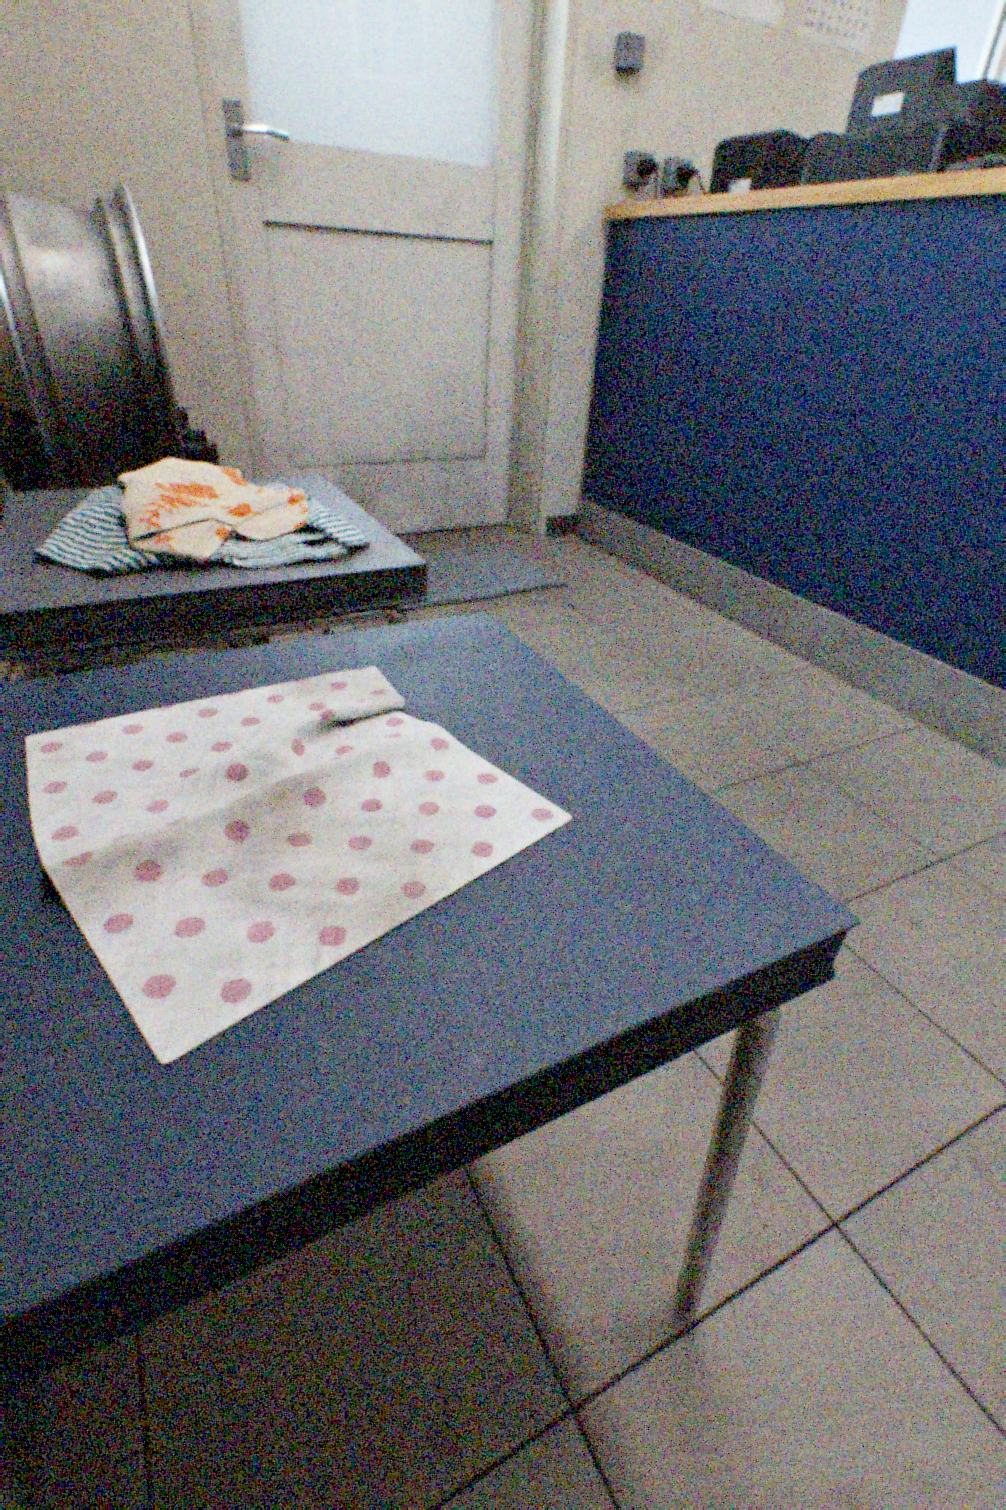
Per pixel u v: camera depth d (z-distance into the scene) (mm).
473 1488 526
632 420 2145
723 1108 454
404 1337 598
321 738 473
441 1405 563
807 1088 807
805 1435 560
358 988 311
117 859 353
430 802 422
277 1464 531
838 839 1185
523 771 455
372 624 1819
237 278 1743
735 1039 423
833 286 1493
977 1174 736
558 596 2049
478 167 1993
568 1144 741
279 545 769
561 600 2024
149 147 1552
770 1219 690
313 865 372
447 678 556
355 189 1889
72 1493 513
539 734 494
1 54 1389
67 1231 227
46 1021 289
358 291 2025
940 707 1483
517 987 315
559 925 347
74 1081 269
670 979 323
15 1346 220
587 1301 627
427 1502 518
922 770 1375
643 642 1811
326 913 344
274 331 1969
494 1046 290
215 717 489
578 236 2062
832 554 1636
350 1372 578
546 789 440
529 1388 575
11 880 353
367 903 351
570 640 1799
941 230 1289
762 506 1784
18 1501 282
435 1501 519
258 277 1890
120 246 983
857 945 991
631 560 2292
